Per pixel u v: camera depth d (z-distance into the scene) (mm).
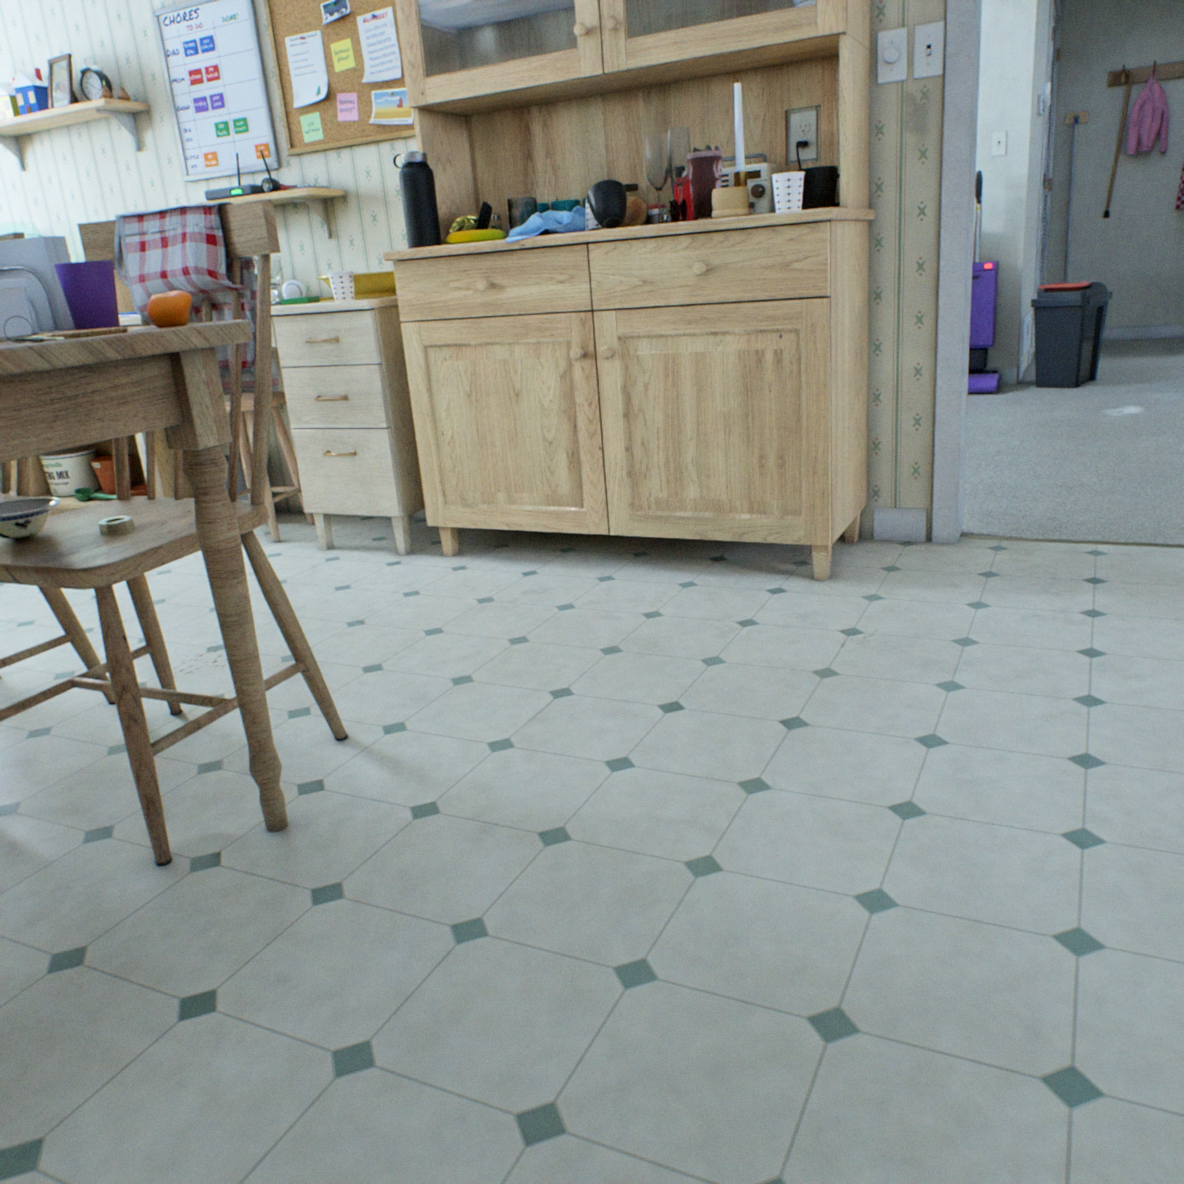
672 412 2463
